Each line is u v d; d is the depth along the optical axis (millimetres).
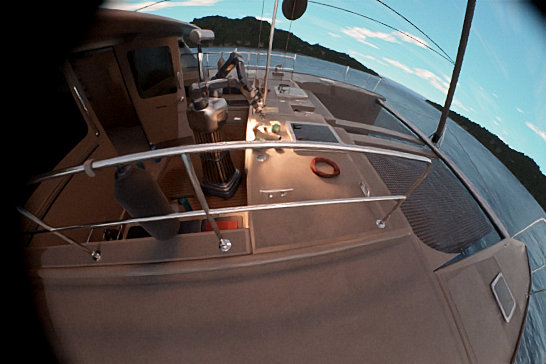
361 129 2912
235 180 2078
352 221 1129
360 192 1329
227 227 1317
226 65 1056
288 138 1572
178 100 1802
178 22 992
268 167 1249
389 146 2727
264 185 1132
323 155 1519
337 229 1060
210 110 1176
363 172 1814
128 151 2086
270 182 1161
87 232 873
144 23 603
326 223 1068
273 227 959
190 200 1912
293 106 2233
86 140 796
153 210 505
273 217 999
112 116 2142
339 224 1088
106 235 921
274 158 1331
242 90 1230
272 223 973
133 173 393
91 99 1581
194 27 1499
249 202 1020
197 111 1124
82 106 661
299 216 1050
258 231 920
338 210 1157
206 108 1146
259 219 967
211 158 1635
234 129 3124
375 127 3136
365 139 2583
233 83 1111
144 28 730
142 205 447
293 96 2462
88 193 903
